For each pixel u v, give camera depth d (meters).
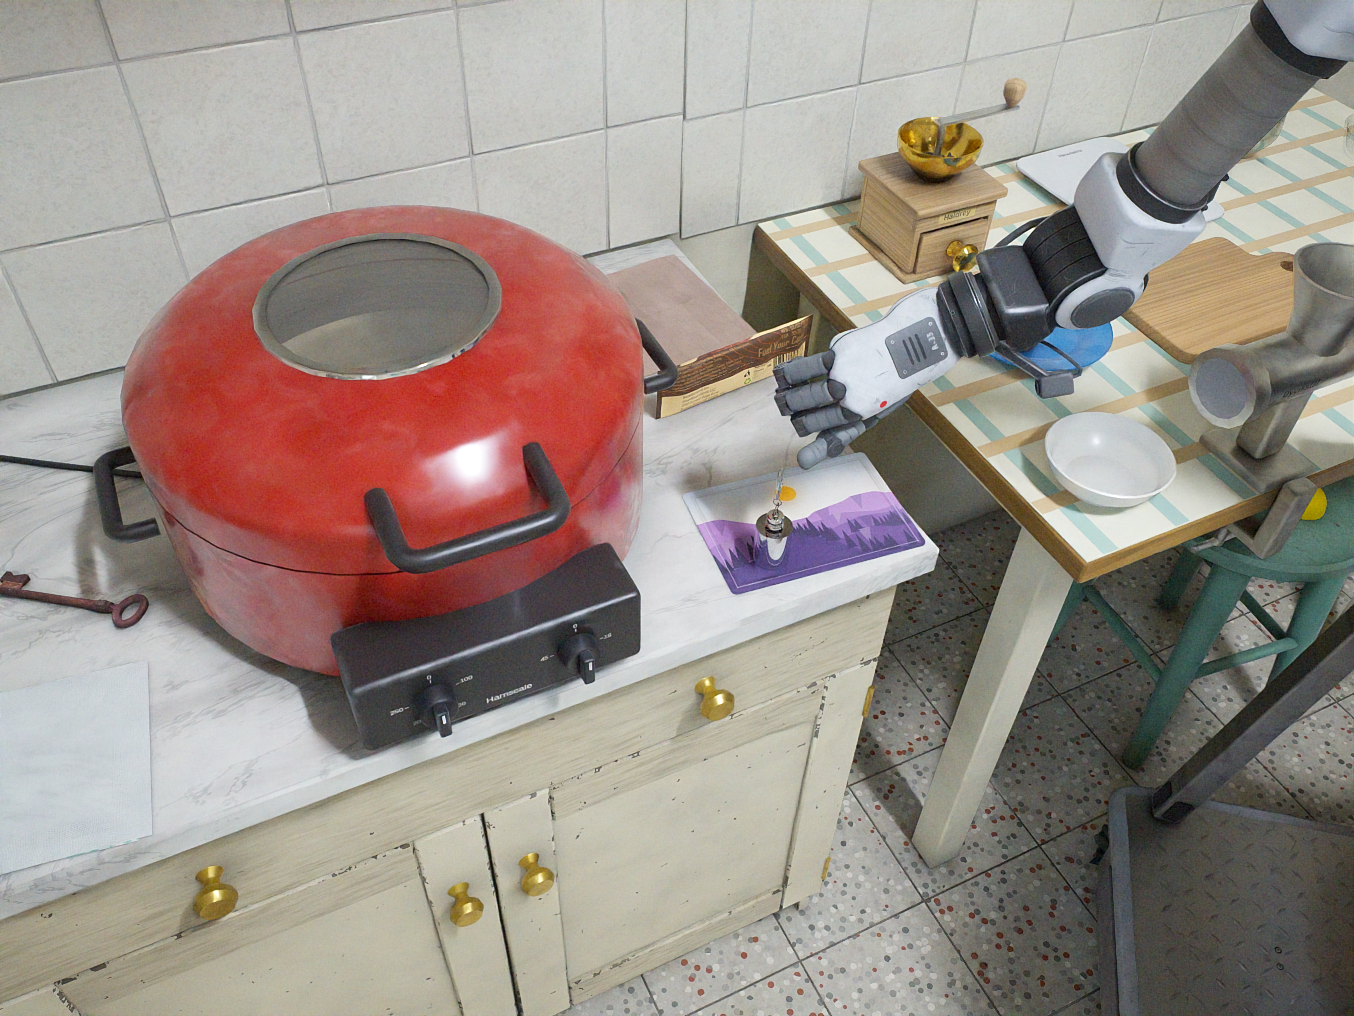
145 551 0.994
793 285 1.512
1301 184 1.502
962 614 1.951
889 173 1.306
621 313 0.911
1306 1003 1.346
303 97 1.065
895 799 1.699
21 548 0.994
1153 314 1.263
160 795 0.829
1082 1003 1.494
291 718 0.877
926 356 0.841
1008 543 2.070
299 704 0.887
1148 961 1.378
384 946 1.106
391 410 0.781
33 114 0.975
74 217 1.046
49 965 0.881
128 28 0.963
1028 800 1.702
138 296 1.123
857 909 1.577
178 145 1.045
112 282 1.102
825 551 1.009
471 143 1.172
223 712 0.880
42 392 1.140
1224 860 1.473
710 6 1.186
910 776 1.726
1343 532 1.476
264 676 0.904
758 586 0.979
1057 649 1.902
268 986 1.060
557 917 1.213
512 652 0.820
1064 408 1.171
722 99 1.267
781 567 0.992
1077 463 1.105
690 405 1.135
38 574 0.974
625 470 0.889
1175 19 1.492
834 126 1.361
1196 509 1.072
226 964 1.003
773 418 1.136
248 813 0.831
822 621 1.047
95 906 0.857
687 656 0.949
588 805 1.083
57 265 1.068
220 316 0.850
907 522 1.036
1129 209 0.744
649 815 1.166
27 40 0.937
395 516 0.744
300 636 0.840
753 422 1.131
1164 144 0.722
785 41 1.253
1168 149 0.720
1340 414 1.174
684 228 1.363
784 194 1.396
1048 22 1.399
